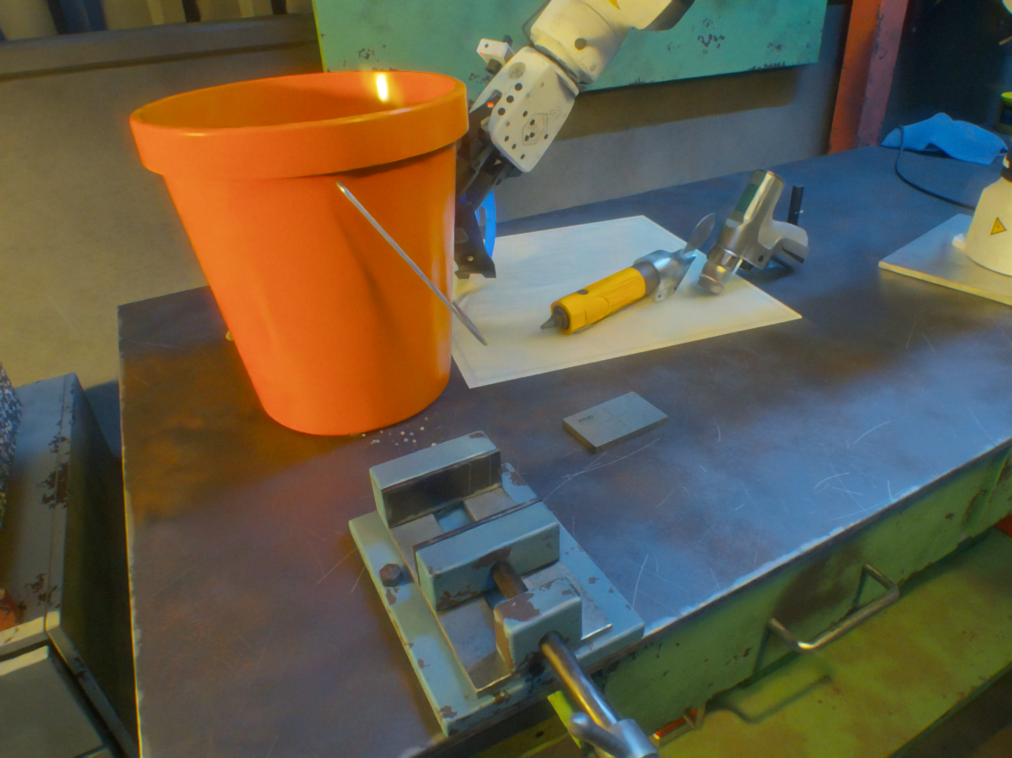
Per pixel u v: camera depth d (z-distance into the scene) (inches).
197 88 35.33
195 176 18.01
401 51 38.02
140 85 34.04
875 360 27.19
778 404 24.82
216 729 14.84
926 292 32.36
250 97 24.84
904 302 31.52
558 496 21.04
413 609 16.84
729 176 50.11
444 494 19.25
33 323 36.48
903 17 52.31
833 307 31.32
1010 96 59.02
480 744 38.74
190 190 19.05
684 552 18.87
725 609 20.50
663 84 49.00
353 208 19.19
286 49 36.54
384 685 15.69
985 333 28.75
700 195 46.39
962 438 22.68
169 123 22.11
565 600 14.67
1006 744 46.36
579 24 26.99
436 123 19.47
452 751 38.44
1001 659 44.36
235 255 19.86
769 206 31.32
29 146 32.90
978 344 27.98
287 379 22.57
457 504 19.88
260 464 22.92
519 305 32.59
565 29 27.06
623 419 23.84
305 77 25.47
